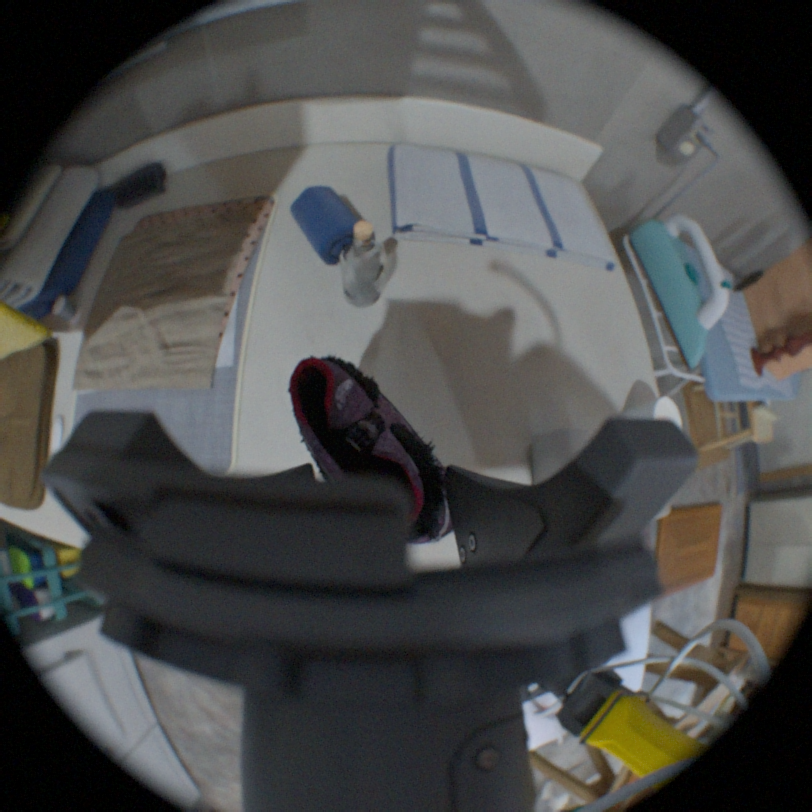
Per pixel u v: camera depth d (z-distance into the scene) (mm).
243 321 301
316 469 285
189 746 739
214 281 301
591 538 52
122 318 279
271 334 304
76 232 252
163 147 278
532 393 326
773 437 1357
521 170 381
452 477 140
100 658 601
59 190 177
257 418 287
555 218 364
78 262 262
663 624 1112
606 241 401
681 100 181
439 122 345
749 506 1363
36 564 471
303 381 129
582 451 52
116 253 294
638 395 347
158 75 155
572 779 620
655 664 843
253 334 302
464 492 122
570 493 56
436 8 155
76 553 710
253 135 323
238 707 879
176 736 742
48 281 226
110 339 272
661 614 1179
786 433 1207
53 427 236
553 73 237
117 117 182
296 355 303
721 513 1317
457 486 132
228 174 345
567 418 325
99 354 266
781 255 392
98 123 167
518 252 363
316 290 320
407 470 125
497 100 308
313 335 309
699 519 1282
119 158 250
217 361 288
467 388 317
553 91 270
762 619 830
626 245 437
